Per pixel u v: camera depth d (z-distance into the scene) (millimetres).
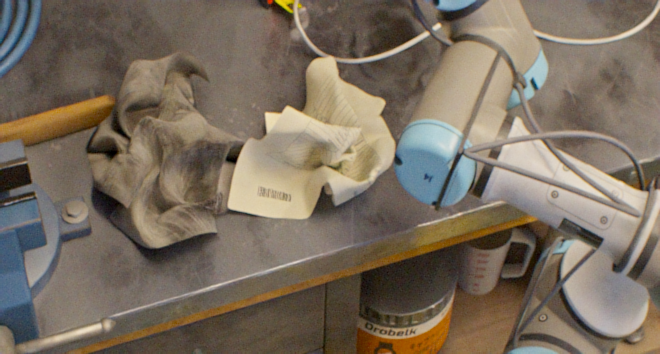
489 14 994
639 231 928
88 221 1221
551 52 1354
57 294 1187
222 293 1200
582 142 1281
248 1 1409
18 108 1323
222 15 1397
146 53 1366
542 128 1293
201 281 1193
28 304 1078
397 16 1390
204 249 1214
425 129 943
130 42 1376
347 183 1201
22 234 1055
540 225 1734
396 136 1291
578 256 1142
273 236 1221
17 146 1096
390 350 1559
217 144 1207
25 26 1393
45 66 1358
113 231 1229
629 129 1290
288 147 1209
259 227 1228
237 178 1237
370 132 1276
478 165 950
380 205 1240
